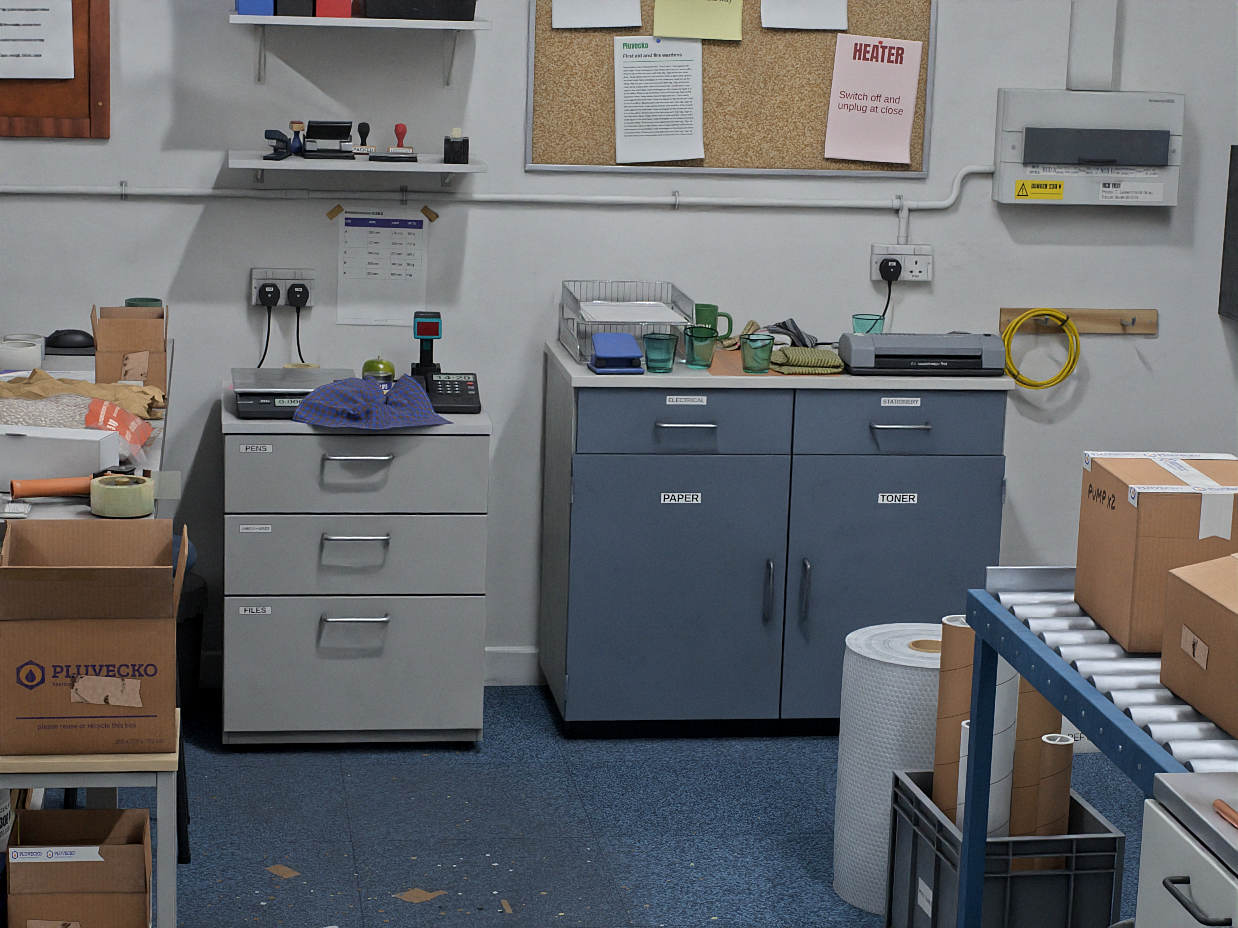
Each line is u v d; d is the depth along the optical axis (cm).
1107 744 369.9
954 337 610.2
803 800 578.5
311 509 584.8
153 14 615.5
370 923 499.7
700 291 646.7
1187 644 373.9
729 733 621.6
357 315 635.8
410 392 594.4
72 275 624.7
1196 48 652.2
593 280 638.6
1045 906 465.8
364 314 636.0
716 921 506.5
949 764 487.5
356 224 631.5
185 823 526.9
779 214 645.7
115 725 400.2
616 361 598.4
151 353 513.3
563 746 610.9
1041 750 478.0
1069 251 657.9
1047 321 650.4
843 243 649.4
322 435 582.0
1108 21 642.7
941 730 487.7
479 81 629.1
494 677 657.2
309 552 586.6
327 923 499.0
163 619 398.2
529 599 656.1
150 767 399.2
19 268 622.6
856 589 612.7
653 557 604.3
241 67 620.7
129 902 408.5
